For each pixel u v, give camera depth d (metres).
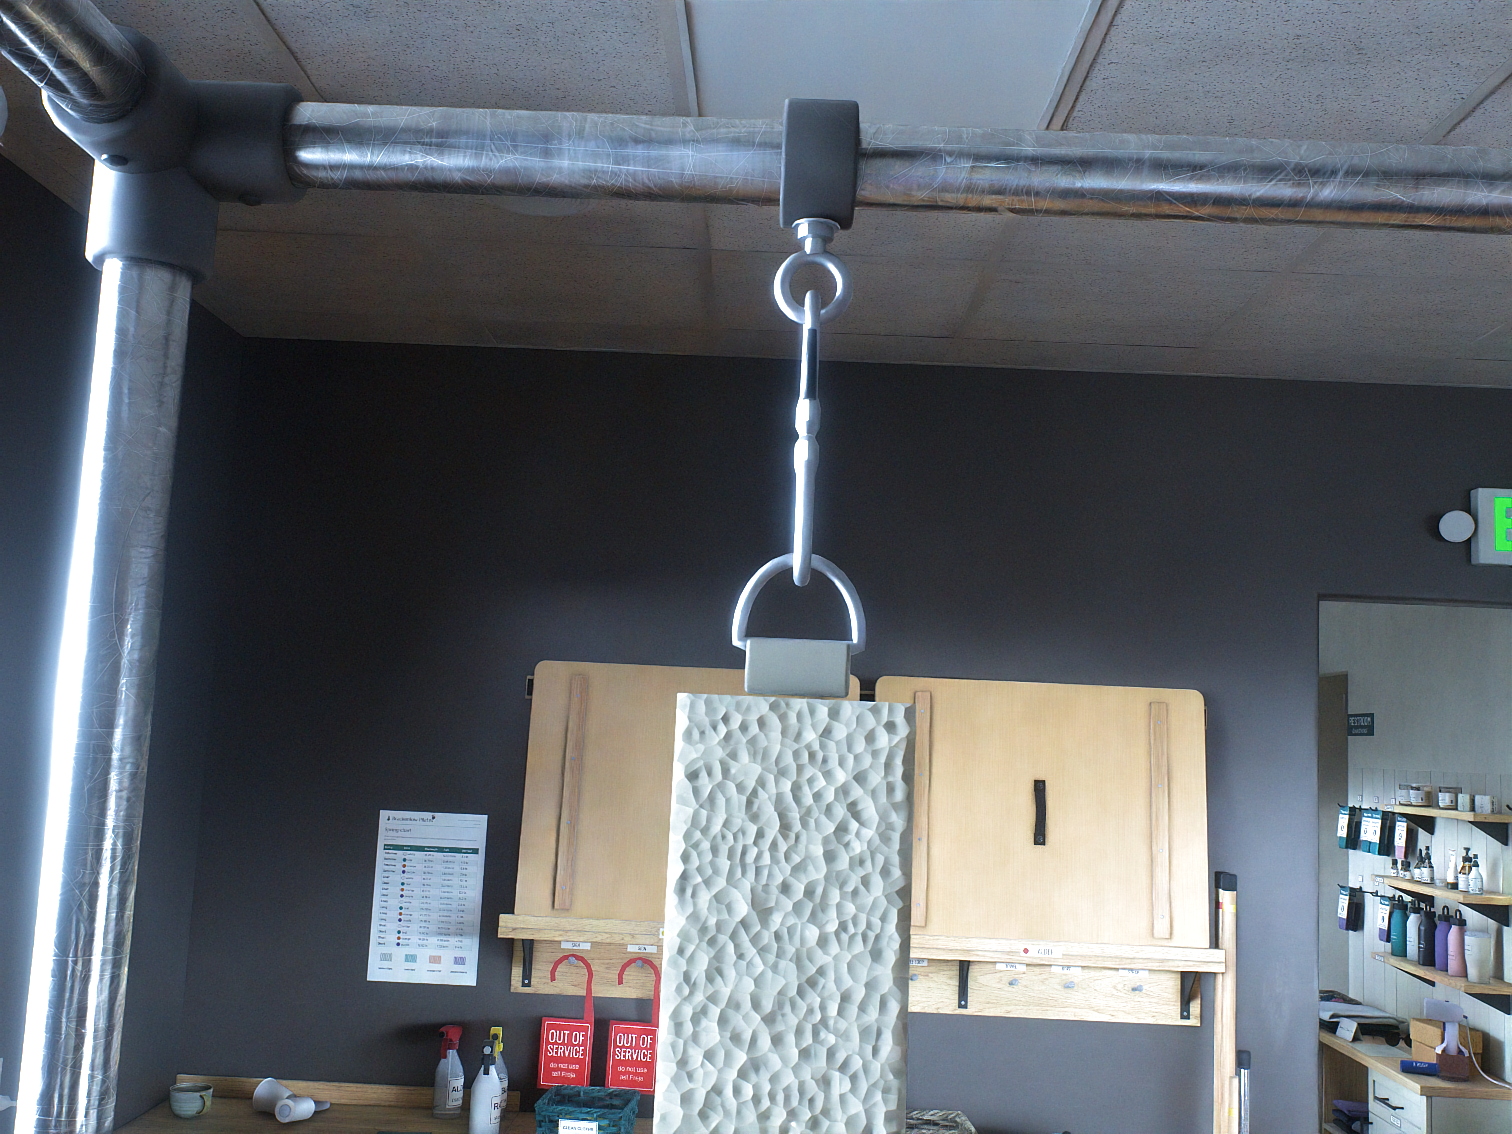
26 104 2.555
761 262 3.226
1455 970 5.289
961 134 0.554
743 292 3.448
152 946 3.616
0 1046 2.918
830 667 0.539
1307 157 0.549
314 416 4.008
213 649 3.921
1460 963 5.285
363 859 3.861
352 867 3.859
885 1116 0.503
